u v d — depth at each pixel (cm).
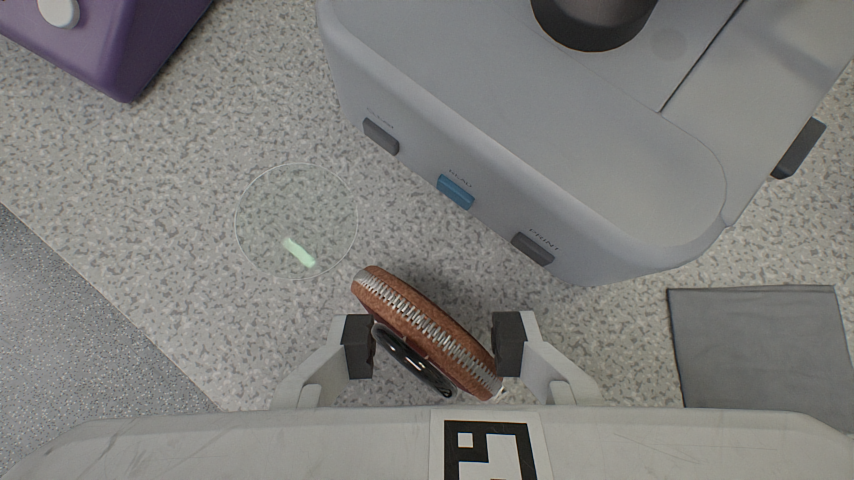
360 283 17.5
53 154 25.8
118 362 109.4
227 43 27.6
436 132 18.8
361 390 23.9
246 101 26.9
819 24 19.3
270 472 10.5
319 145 26.6
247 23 27.9
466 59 18.5
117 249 24.9
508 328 15.2
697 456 10.5
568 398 12.7
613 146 18.0
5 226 114.8
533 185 17.8
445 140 18.9
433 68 18.4
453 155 19.6
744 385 24.6
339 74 20.8
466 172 20.2
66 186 25.5
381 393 23.9
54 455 11.1
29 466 10.9
